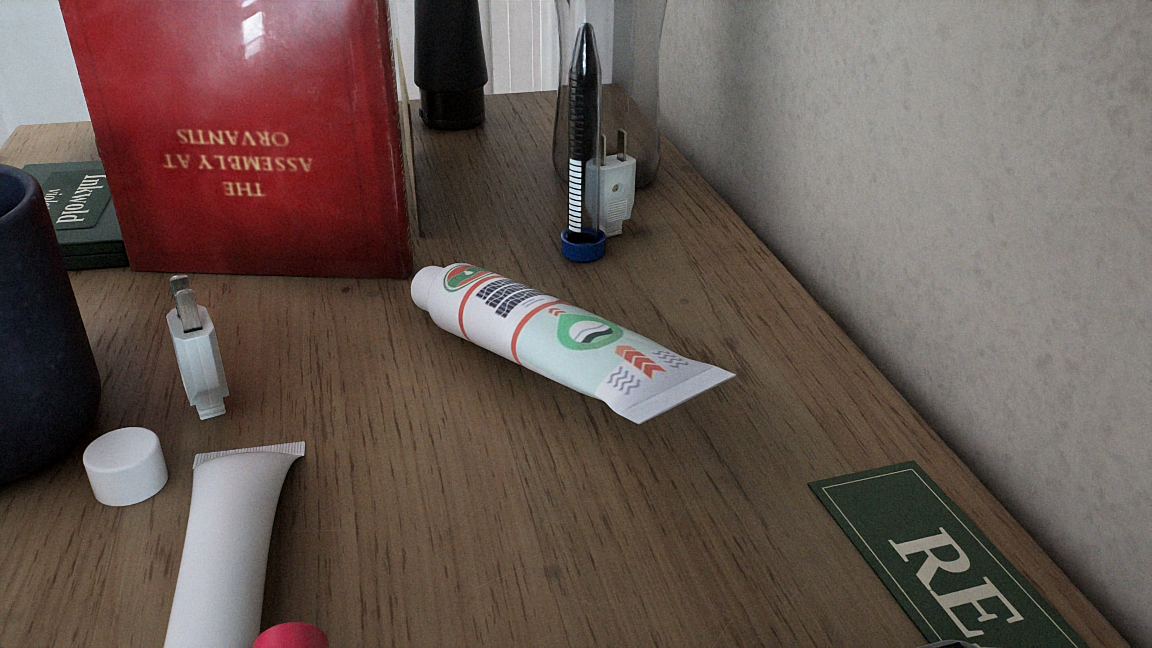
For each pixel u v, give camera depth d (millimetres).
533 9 1801
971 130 376
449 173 596
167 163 450
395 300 461
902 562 315
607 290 471
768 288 475
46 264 328
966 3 370
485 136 652
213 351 360
